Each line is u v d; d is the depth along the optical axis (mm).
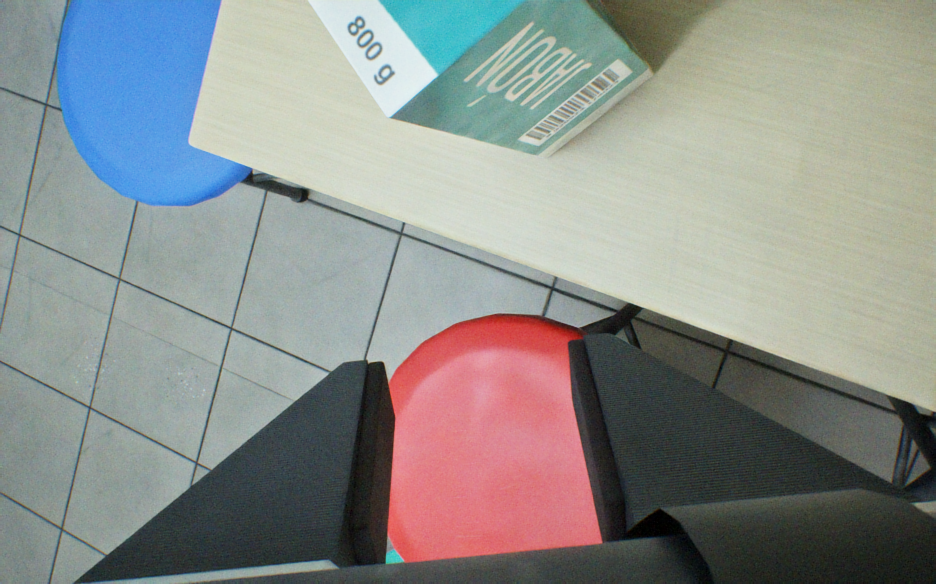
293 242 1382
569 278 456
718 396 91
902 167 393
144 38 912
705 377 1150
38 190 1585
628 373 97
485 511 796
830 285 407
